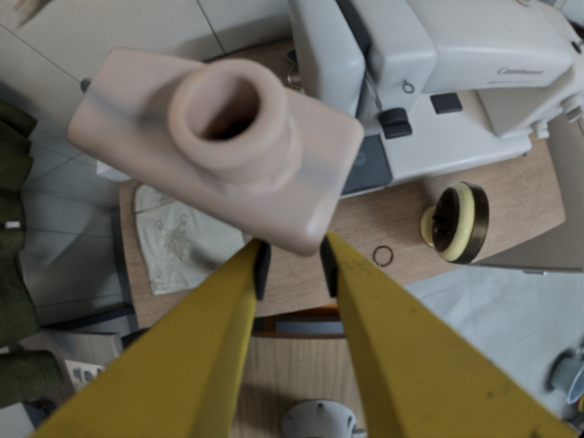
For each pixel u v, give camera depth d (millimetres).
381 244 415
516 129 294
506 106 289
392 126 226
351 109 215
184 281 443
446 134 357
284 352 497
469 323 1023
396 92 193
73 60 357
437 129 359
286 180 69
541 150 390
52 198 902
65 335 434
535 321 952
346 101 198
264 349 502
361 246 418
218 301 51
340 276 66
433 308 1062
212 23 411
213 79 52
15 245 314
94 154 73
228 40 468
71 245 977
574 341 854
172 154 70
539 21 139
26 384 222
